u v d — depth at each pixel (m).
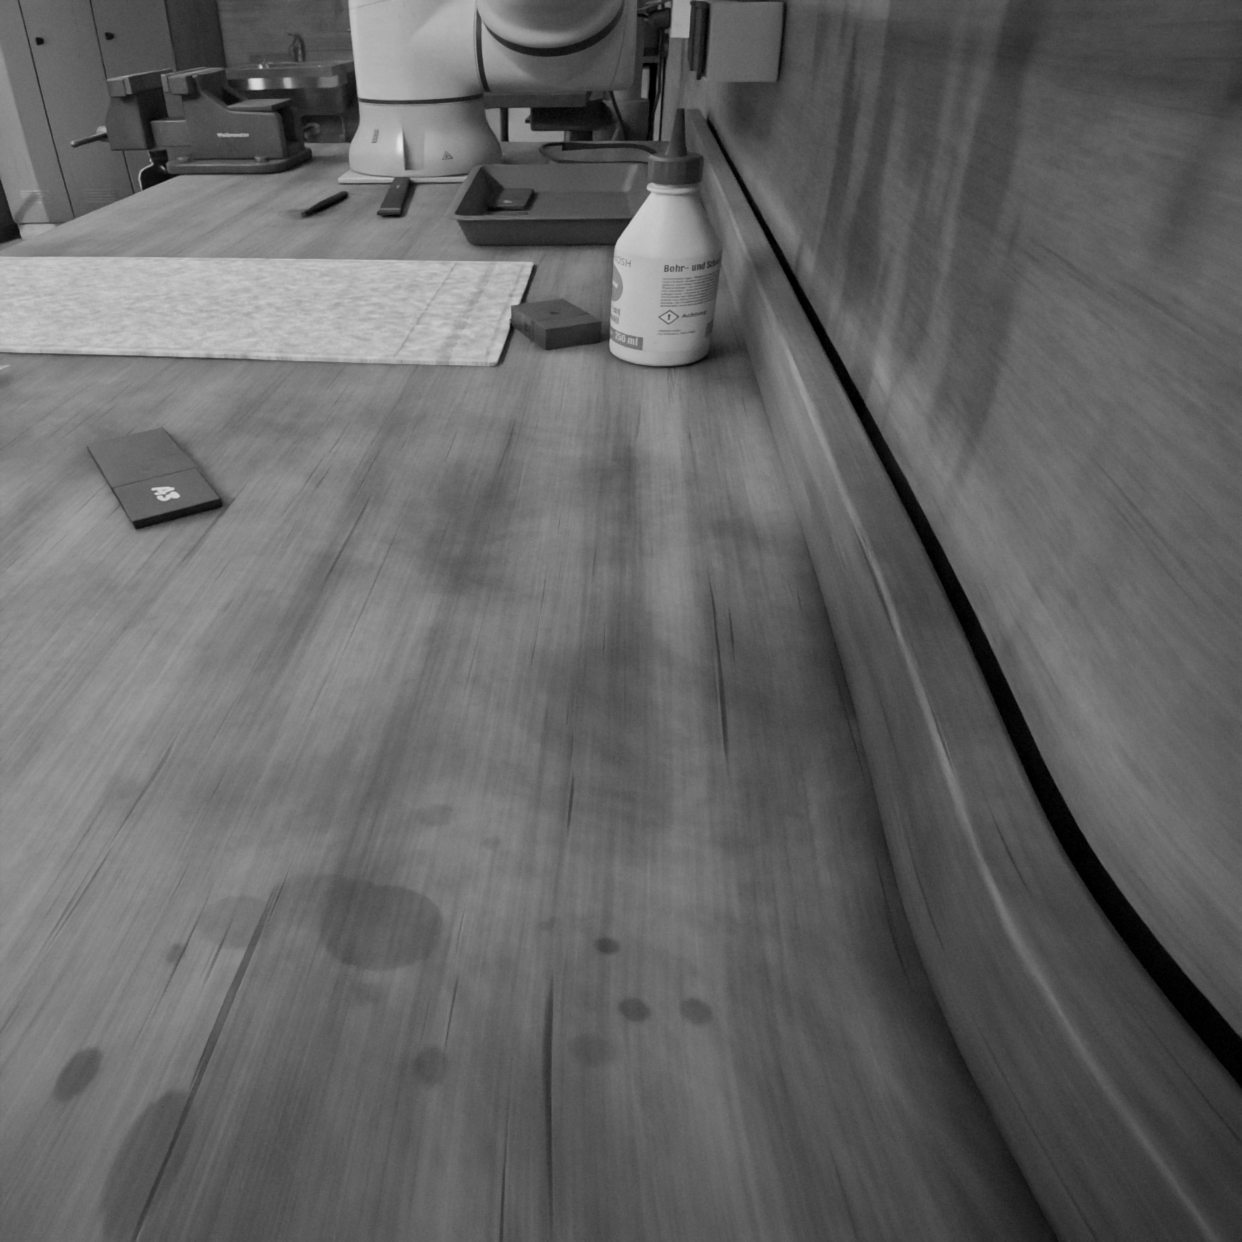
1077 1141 0.172
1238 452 0.164
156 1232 0.190
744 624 0.349
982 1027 0.193
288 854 0.257
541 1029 0.209
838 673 0.322
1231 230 0.169
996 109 0.285
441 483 0.454
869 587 0.296
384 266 0.810
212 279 0.783
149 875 0.250
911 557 0.298
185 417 0.534
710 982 0.218
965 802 0.206
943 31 0.334
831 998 0.214
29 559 0.401
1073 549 0.226
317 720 0.308
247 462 0.480
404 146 1.166
